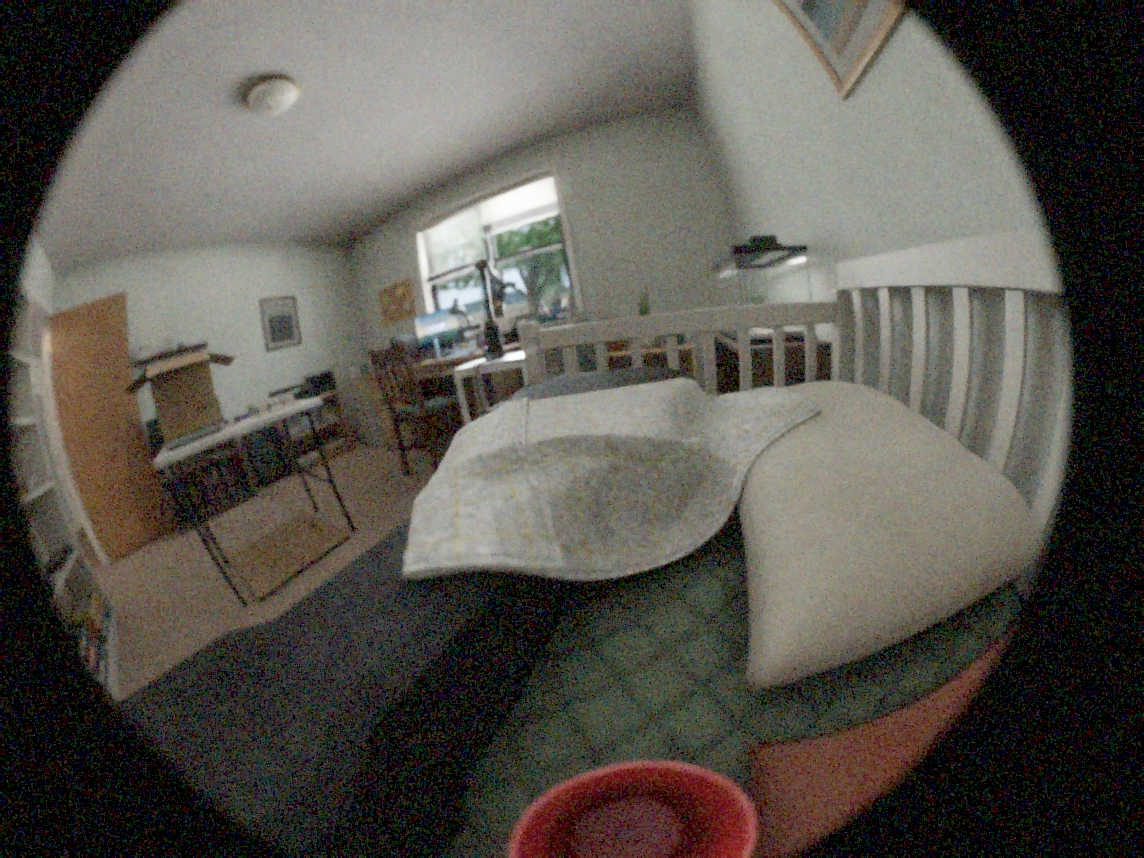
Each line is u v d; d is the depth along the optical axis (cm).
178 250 119.9
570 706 15.9
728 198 148.7
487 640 15.5
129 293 78.4
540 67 110.3
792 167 59.8
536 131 182.6
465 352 215.9
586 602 27.8
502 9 62.3
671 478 30.6
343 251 306.1
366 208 241.7
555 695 17.2
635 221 189.6
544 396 63.2
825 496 17.9
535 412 50.9
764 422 34.3
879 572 9.4
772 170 75.2
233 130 65.9
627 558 26.3
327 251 285.0
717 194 159.7
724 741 8.8
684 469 31.0
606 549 26.1
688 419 47.1
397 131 144.3
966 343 12.2
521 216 224.5
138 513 74.9
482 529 20.6
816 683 9.3
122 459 70.2
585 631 24.0
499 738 13.1
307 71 60.9
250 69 37.1
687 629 21.1
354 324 328.0
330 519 144.8
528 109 152.7
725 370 133.5
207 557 89.6
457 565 17.0
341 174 169.1
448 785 7.2
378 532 131.8
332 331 299.4
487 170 220.9
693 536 29.4
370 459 241.8
